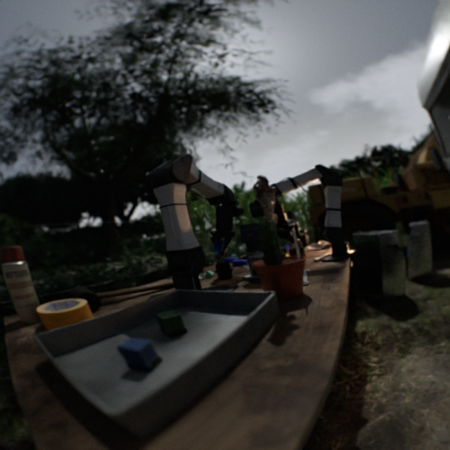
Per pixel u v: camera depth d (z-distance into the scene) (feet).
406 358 2.024
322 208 10.506
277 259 1.258
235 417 0.264
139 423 0.187
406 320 3.373
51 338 0.519
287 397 0.330
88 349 0.610
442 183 7.275
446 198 6.928
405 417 0.720
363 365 2.326
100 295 1.388
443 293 3.842
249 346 0.679
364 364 2.347
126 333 0.838
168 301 1.216
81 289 1.289
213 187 2.087
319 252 3.147
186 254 1.510
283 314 0.991
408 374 1.579
